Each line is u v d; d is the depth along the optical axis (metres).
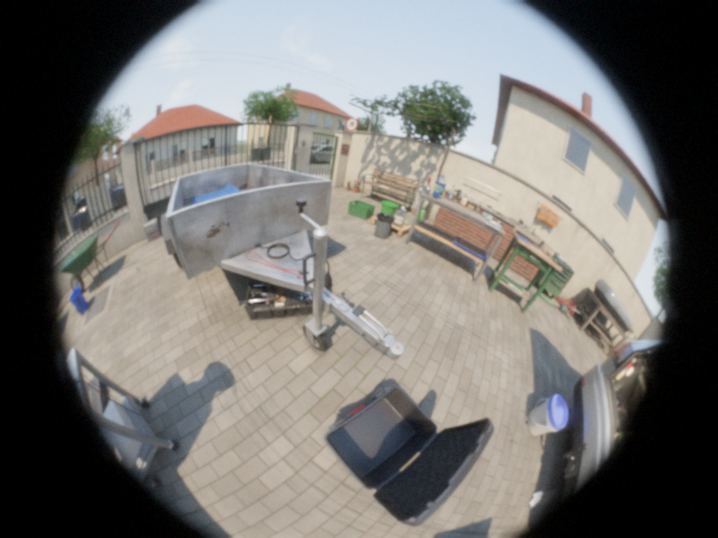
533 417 0.570
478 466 0.432
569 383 0.742
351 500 0.330
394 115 3.059
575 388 0.481
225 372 0.729
